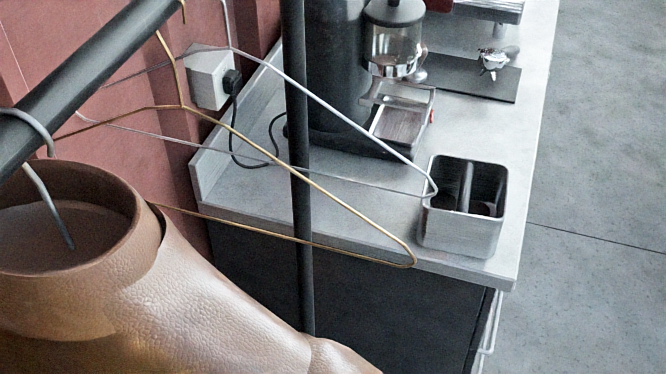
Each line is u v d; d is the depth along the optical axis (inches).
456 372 56.41
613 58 128.48
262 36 56.50
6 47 28.26
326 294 54.50
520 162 53.65
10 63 28.70
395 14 46.71
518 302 86.16
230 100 56.82
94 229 16.52
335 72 49.94
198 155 48.16
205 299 15.74
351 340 58.31
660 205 99.28
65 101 13.86
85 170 15.90
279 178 52.10
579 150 108.41
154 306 14.80
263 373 15.74
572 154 107.67
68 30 34.25
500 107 59.02
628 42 132.78
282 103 59.25
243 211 49.49
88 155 38.47
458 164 48.02
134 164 43.71
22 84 29.70
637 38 133.91
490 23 69.68
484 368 79.11
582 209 98.57
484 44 66.66
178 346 15.06
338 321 56.81
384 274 50.06
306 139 32.32
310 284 40.80
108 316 14.31
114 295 14.17
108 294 14.08
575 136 111.03
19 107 13.20
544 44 66.73
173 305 15.11
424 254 46.50
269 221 49.11
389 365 59.20
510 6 65.28
